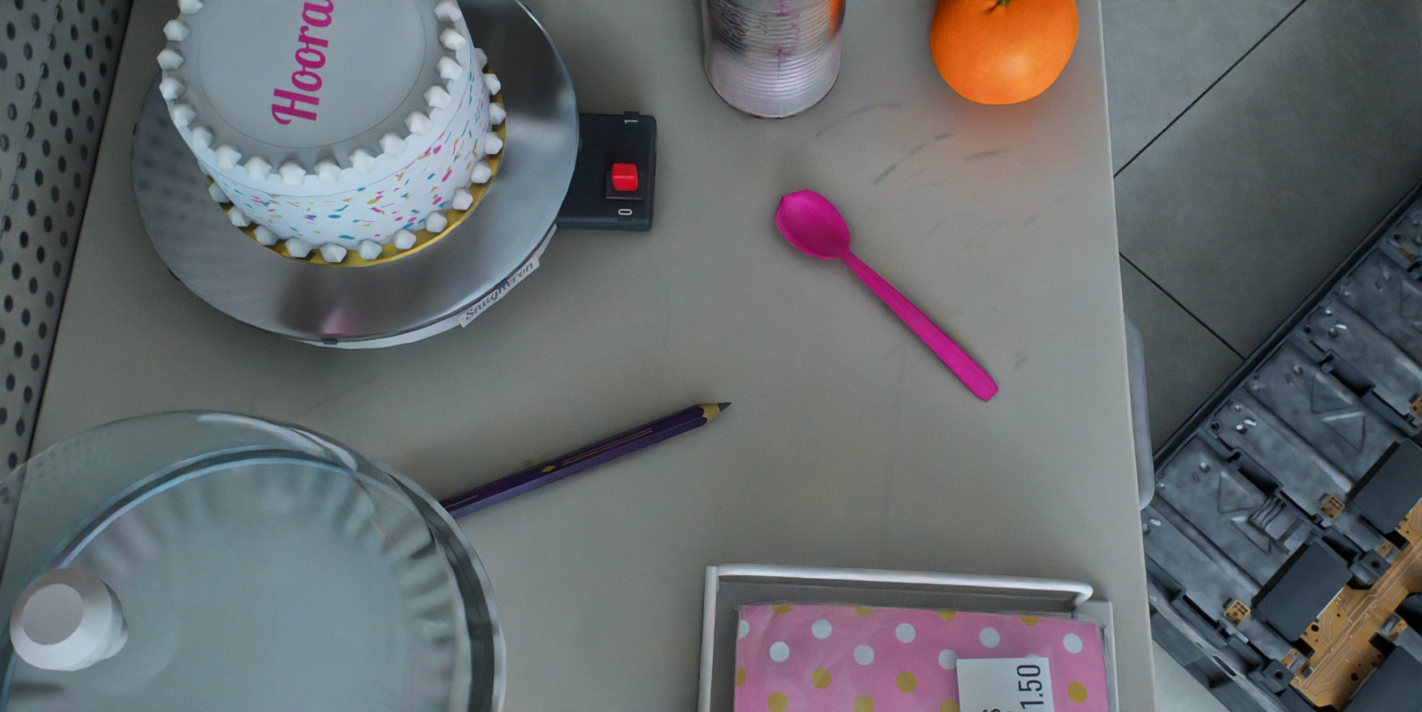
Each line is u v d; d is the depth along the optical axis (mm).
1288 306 1645
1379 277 1508
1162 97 1750
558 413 668
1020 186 715
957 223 707
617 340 683
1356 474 1427
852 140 725
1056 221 708
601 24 751
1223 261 1666
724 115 730
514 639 628
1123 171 1711
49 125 676
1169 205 1694
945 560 642
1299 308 1472
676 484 655
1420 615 1385
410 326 642
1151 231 1681
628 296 691
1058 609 629
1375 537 1402
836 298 691
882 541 645
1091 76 739
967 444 663
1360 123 1737
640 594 636
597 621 631
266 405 670
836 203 711
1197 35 1784
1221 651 1369
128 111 729
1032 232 705
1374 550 1397
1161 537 1402
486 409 669
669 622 631
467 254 654
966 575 587
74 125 700
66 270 696
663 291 693
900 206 711
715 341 683
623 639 628
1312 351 1466
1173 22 1791
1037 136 726
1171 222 1686
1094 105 733
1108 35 1784
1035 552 644
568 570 640
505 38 698
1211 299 1648
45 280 676
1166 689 1481
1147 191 1701
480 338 683
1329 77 1761
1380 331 1483
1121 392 673
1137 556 644
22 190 653
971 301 691
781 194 713
